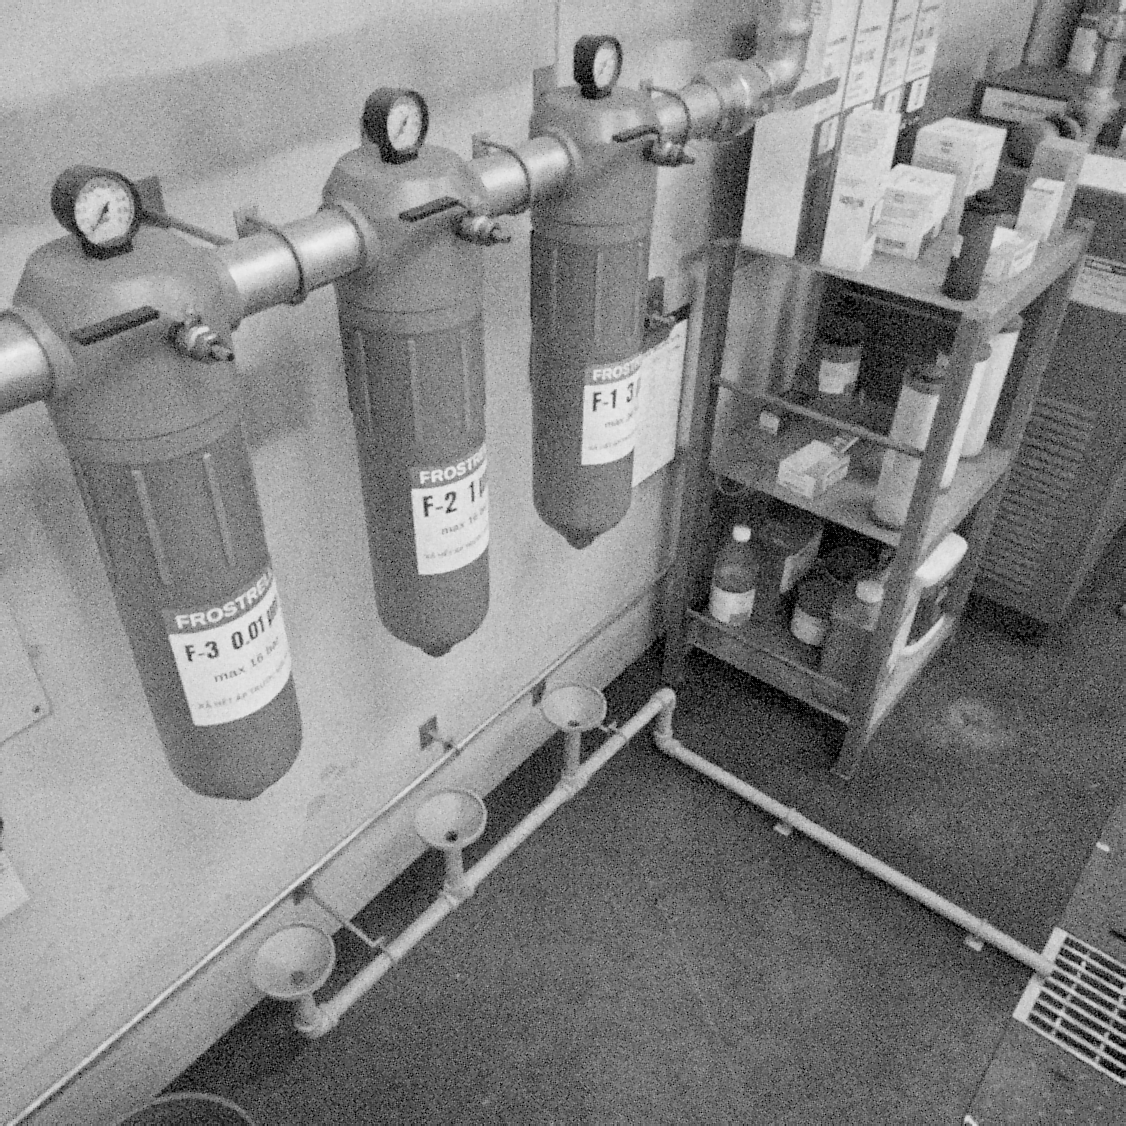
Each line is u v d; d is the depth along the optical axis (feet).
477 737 6.359
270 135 3.514
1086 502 7.161
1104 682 7.697
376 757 5.567
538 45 4.350
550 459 4.501
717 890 6.232
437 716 5.890
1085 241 5.971
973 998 5.720
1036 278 5.443
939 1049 5.491
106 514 2.764
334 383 4.213
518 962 5.840
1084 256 6.417
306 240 2.909
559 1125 5.153
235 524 2.913
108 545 2.852
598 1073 5.359
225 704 3.207
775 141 5.285
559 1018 5.587
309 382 4.104
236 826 4.868
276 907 5.397
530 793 6.784
